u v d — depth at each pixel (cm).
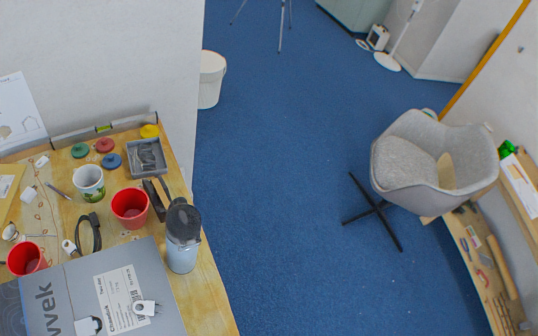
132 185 97.1
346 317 154.6
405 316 153.0
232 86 218.0
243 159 191.3
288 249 169.0
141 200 88.7
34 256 87.6
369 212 171.4
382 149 138.2
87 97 96.2
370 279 161.5
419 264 163.8
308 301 158.5
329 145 196.2
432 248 167.4
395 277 161.4
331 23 268.0
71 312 69.7
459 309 152.3
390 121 208.1
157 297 70.4
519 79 93.6
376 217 175.6
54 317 69.4
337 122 204.9
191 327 81.4
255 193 182.1
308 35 253.2
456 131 114.7
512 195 97.4
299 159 191.3
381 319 153.2
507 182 98.4
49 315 69.5
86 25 71.2
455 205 109.1
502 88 108.2
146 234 91.0
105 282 72.0
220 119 204.4
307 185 183.9
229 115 205.9
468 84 132.1
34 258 88.3
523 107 99.1
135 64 88.8
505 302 131.2
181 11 73.8
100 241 89.9
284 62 232.0
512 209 102.7
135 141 100.3
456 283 158.4
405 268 163.2
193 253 73.6
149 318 68.8
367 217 175.6
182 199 76.4
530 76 85.4
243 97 213.1
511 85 101.0
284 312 156.9
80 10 66.2
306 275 163.5
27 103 90.0
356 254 167.1
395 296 157.4
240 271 165.3
